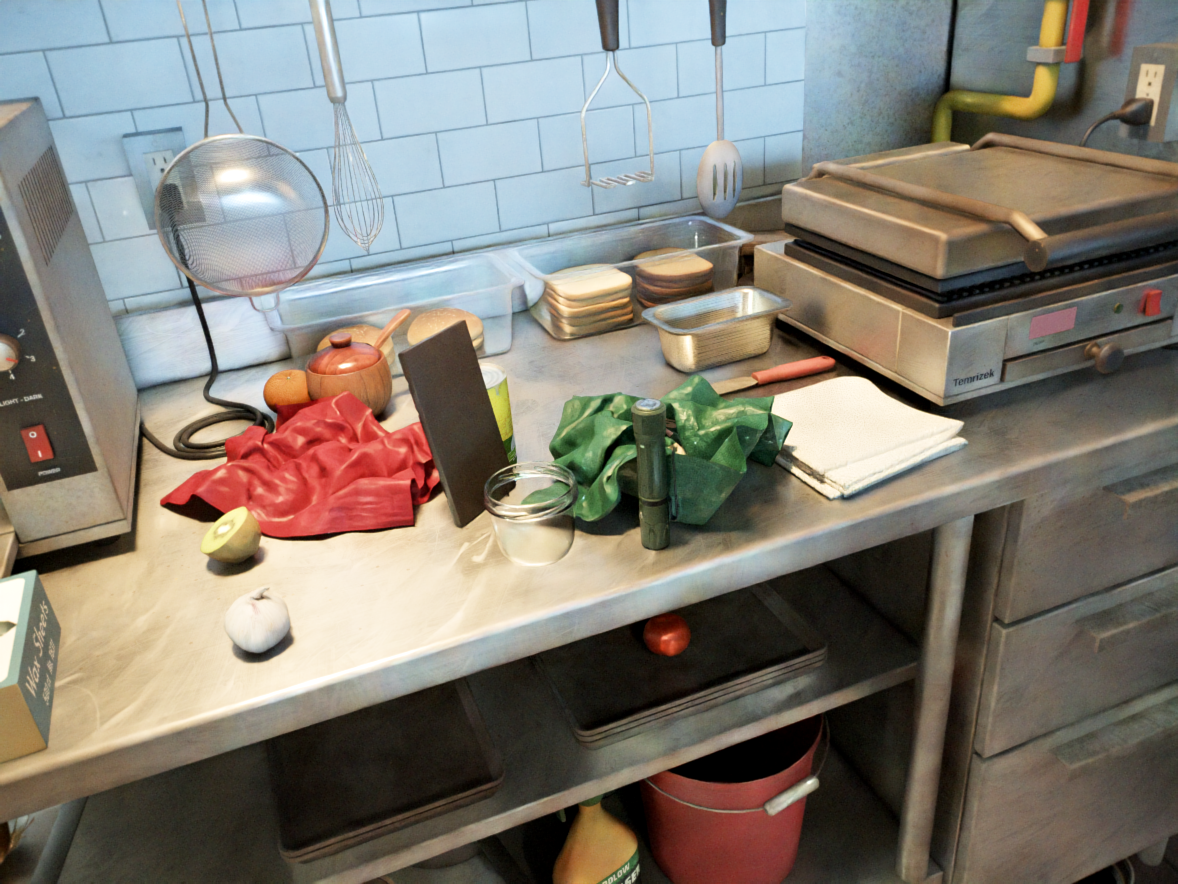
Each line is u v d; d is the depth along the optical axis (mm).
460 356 875
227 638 760
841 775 1402
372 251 1380
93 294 1007
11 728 648
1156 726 1179
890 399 1007
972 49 1549
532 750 1078
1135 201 995
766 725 1099
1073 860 1303
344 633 754
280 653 738
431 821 1000
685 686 1124
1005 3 1465
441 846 986
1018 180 1087
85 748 661
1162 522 1051
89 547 904
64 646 768
